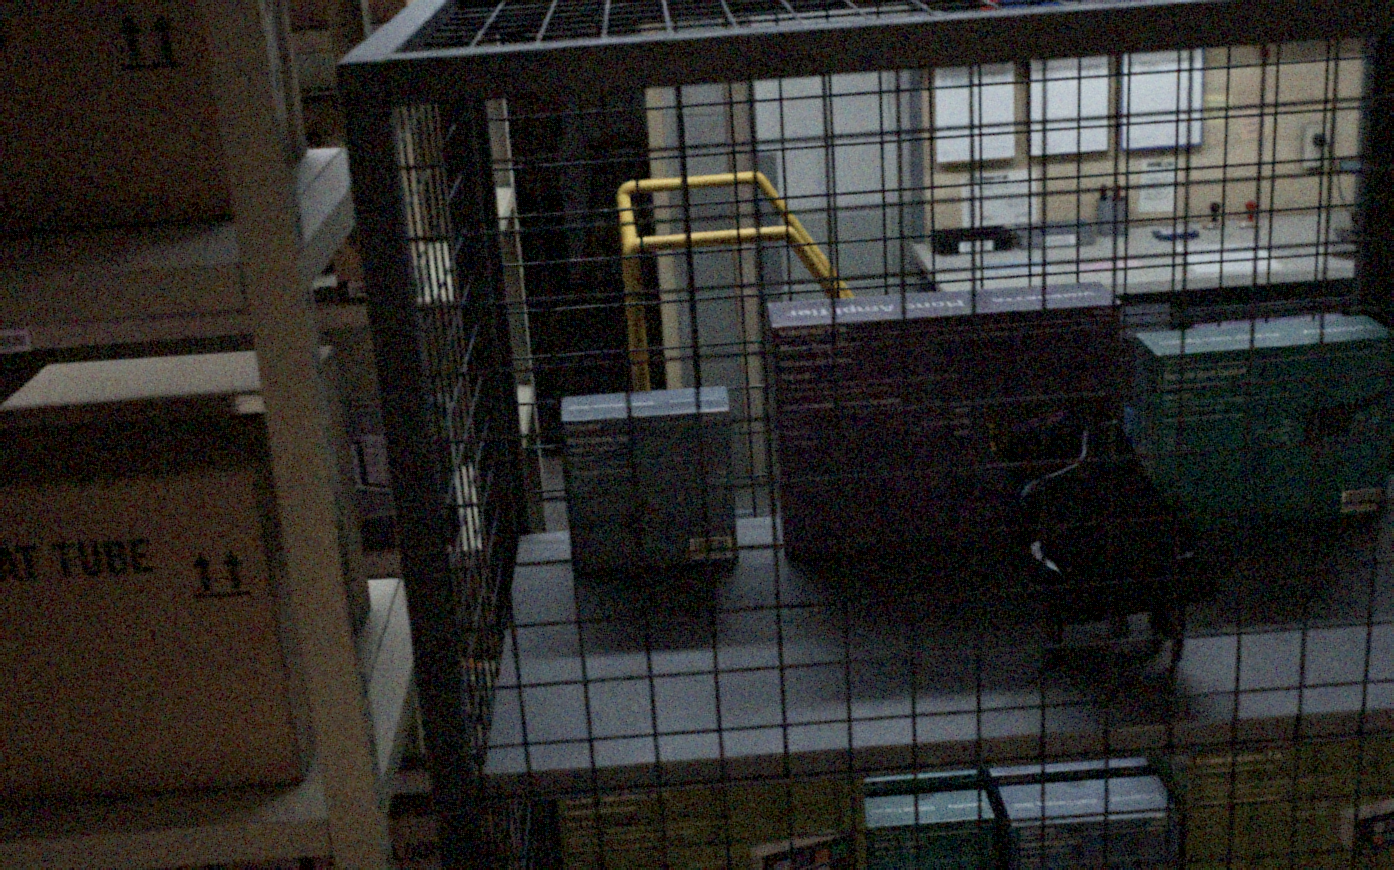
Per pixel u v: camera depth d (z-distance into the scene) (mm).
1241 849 1736
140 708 1362
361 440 2914
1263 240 4698
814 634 1554
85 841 1334
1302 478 1704
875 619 1575
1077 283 1708
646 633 1306
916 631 1546
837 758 1363
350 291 2826
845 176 4909
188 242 1263
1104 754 1369
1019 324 1638
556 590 1682
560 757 1378
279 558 1355
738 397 5746
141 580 1326
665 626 1590
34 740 1372
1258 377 1666
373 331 1205
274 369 1212
